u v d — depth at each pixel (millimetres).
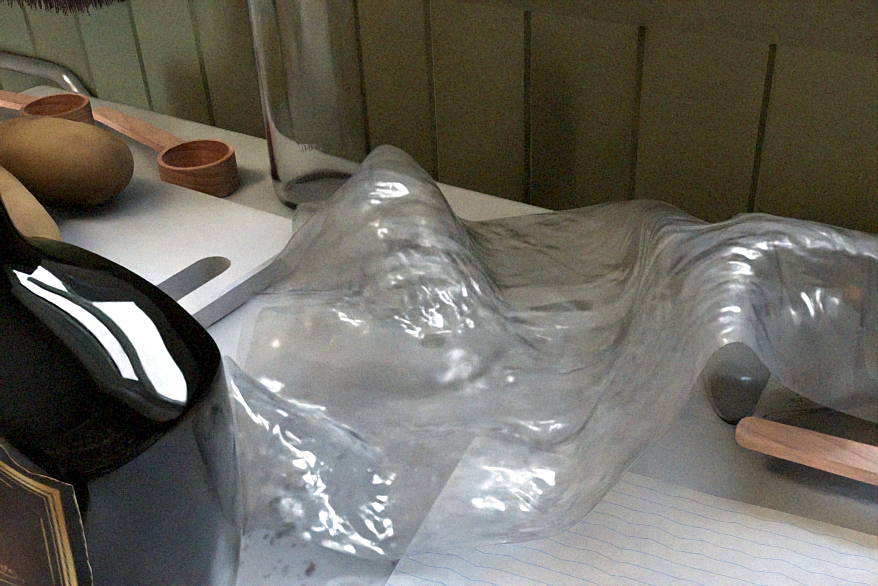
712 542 361
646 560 354
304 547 371
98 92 1032
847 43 581
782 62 608
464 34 733
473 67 743
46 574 250
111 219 583
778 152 637
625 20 654
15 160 561
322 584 355
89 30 991
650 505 377
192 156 663
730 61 627
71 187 558
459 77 755
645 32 654
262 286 531
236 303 517
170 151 649
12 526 245
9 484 235
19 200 506
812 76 601
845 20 575
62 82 1025
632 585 344
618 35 662
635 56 662
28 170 558
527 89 727
